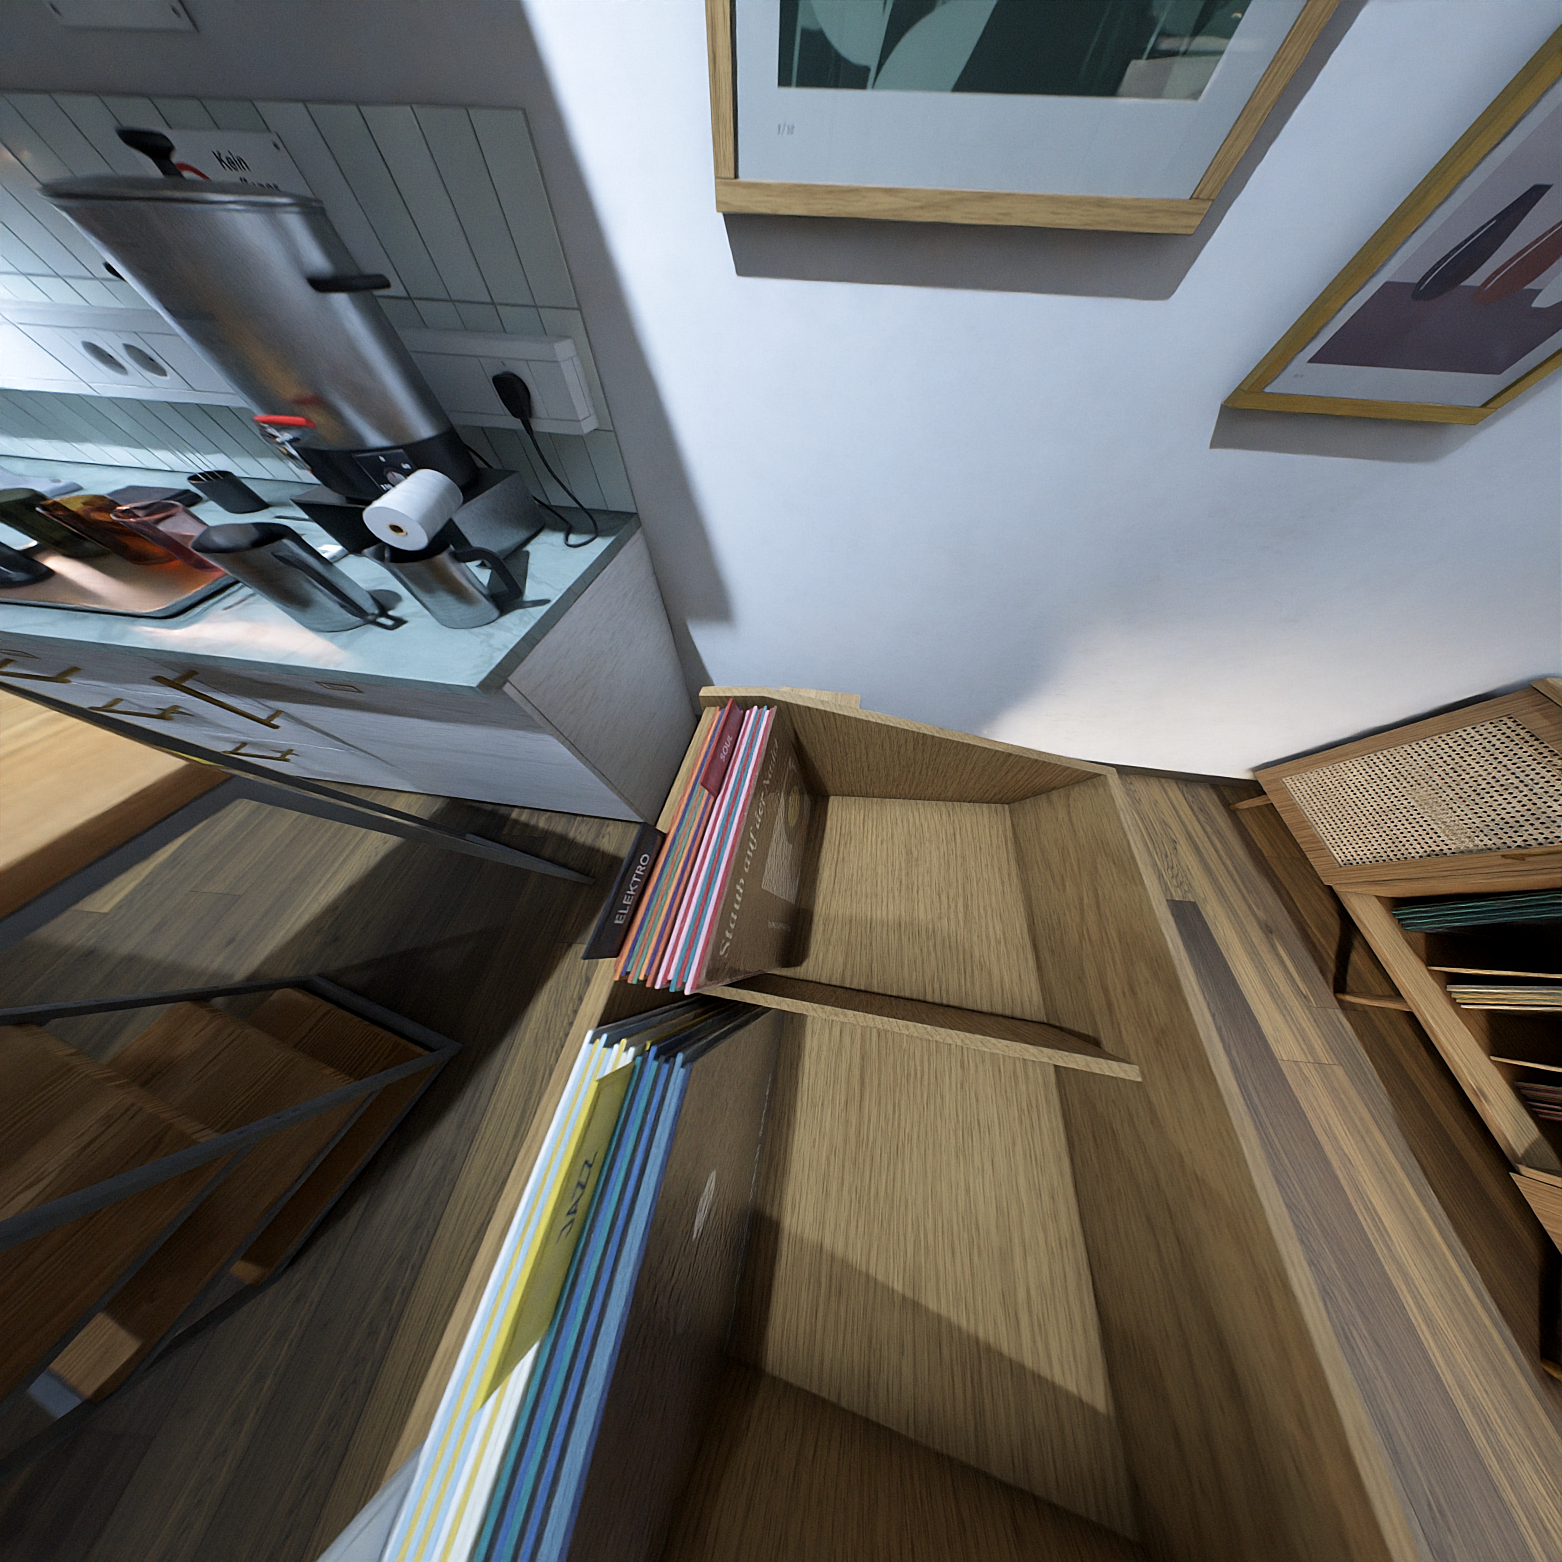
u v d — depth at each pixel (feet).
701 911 0.929
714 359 1.820
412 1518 0.506
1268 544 2.236
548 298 1.689
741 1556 0.756
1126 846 1.355
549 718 2.111
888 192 1.312
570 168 1.397
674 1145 0.691
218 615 1.812
